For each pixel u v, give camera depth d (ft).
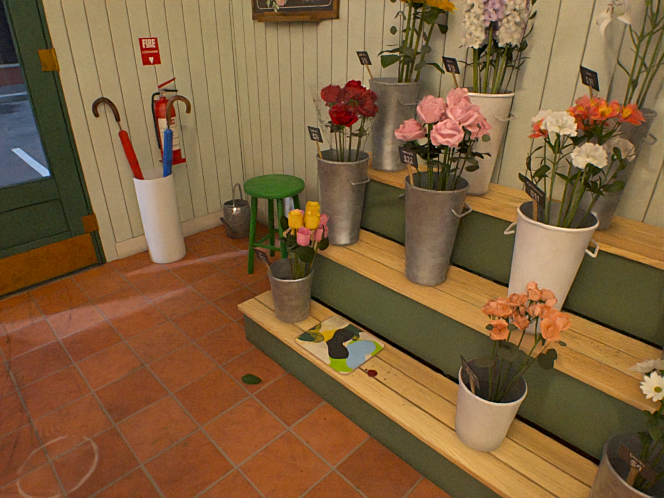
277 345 5.318
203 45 7.672
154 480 4.036
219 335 5.982
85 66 6.459
